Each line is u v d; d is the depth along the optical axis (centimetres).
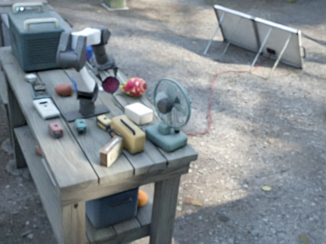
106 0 589.7
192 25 550.3
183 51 468.6
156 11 592.3
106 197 178.4
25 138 243.0
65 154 155.5
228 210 252.1
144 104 192.4
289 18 610.0
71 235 163.1
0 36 299.4
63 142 162.0
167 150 159.8
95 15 555.0
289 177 284.7
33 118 175.3
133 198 187.0
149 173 160.2
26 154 230.0
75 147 159.8
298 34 403.2
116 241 187.9
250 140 320.9
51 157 153.3
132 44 475.4
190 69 427.8
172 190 177.1
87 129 171.2
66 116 176.7
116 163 153.1
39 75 210.6
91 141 164.0
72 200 149.2
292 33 411.4
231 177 279.8
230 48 487.4
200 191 264.2
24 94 192.5
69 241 164.3
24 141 240.3
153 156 158.6
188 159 162.0
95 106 185.8
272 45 450.7
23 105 183.9
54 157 153.4
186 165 167.6
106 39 175.9
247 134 328.1
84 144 161.9
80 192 149.0
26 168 269.9
